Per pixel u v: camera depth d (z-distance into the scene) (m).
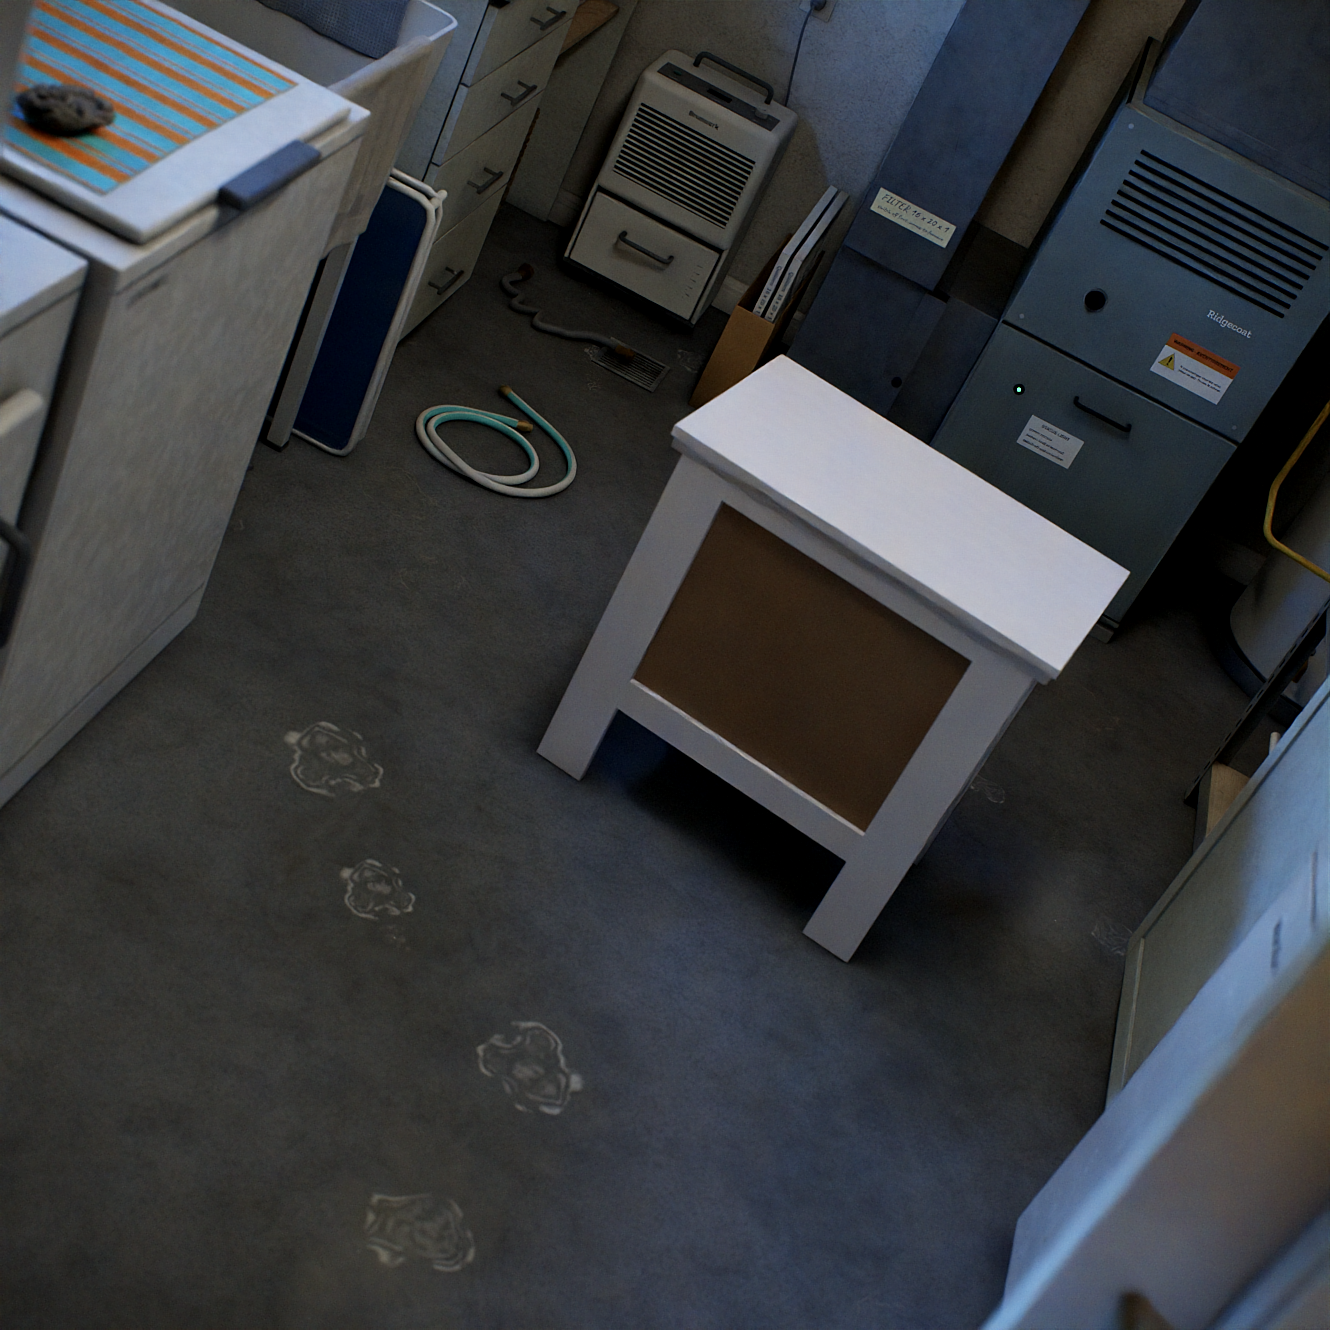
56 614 2.578
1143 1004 3.246
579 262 4.754
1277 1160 1.254
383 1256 2.498
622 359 4.575
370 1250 2.497
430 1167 2.631
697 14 4.685
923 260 4.211
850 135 4.725
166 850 2.875
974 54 3.988
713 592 3.128
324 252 3.218
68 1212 2.372
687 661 3.196
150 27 2.634
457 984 2.900
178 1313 2.328
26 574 2.223
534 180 4.943
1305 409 4.751
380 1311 2.437
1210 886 3.226
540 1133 2.749
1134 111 3.917
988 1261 2.897
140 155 2.358
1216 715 4.416
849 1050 3.122
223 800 2.997
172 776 2.993
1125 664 4.429
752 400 3.184
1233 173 3.923
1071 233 4.059
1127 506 4.302
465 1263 2.538
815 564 3.035
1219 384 4.126
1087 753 4.078
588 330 4.633
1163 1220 1.300
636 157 4.594
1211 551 4.965
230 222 2.448
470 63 3.535
